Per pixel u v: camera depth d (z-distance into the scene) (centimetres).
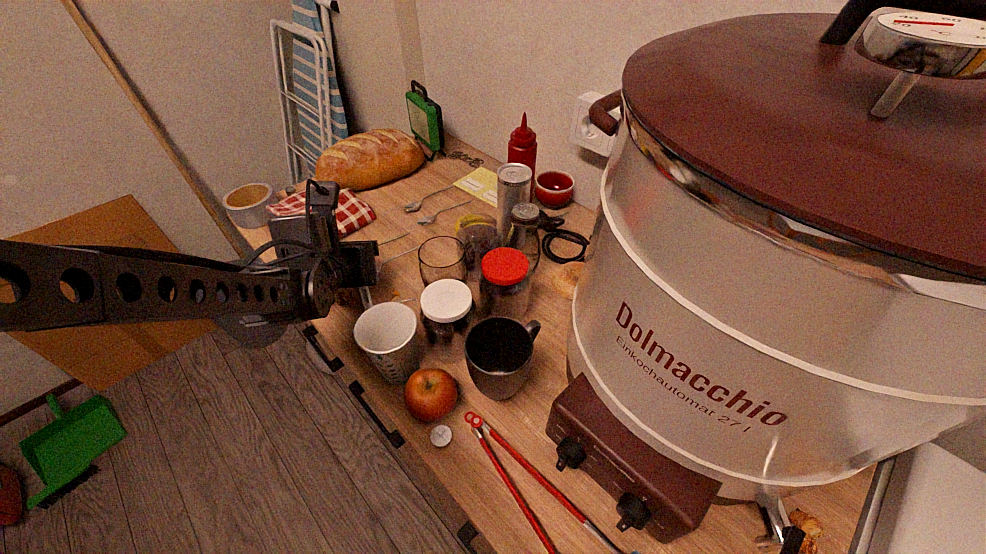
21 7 94.0
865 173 17.2
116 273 18.8
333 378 149.3
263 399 143.6
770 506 35.8
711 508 43.9
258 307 32.3
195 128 131.2
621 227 30.0
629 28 57.6
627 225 29.1
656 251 26.5
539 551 41.2
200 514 118.3
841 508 43.8
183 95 124.3
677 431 34.1
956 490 45.9
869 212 16.6
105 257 18.2
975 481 46.5
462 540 60.1
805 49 25.5
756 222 19.4
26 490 123.1
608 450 38.3
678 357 29.0
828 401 23.8
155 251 27.4
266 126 146.3
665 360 30.3
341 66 130.5
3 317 13.8
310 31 118.3
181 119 127.2
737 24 30.6
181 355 156.7
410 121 96.2
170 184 134.7
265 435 134.5
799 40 26.8
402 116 107.1
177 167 127.7
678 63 26.0
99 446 132.1
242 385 147.5
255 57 132.3
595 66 64.6
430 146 92.2
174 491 122.7
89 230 124.9
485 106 89.2
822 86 21.7
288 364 153.6
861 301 18.6
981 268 14.9
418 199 84.6
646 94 25.1
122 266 19.2
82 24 98.9
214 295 26.4
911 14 18.0
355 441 133.0
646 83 26.0
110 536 114.5
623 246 29.8
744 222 19.9
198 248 152.6
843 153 17.9
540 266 70.3
